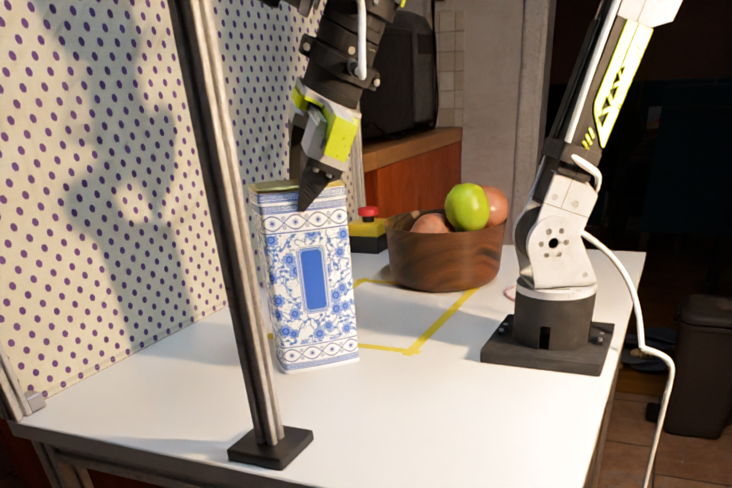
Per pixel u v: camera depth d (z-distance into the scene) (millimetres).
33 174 619
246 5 858
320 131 537
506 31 1868
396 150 1591
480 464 531
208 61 387
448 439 570
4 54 571
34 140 613
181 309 854
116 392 688
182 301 853
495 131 2031
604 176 3036
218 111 409
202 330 853
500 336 746
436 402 636
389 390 664
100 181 694
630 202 4364
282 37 945
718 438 2043
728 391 1913
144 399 670
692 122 2769
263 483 537
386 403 638
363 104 1521
